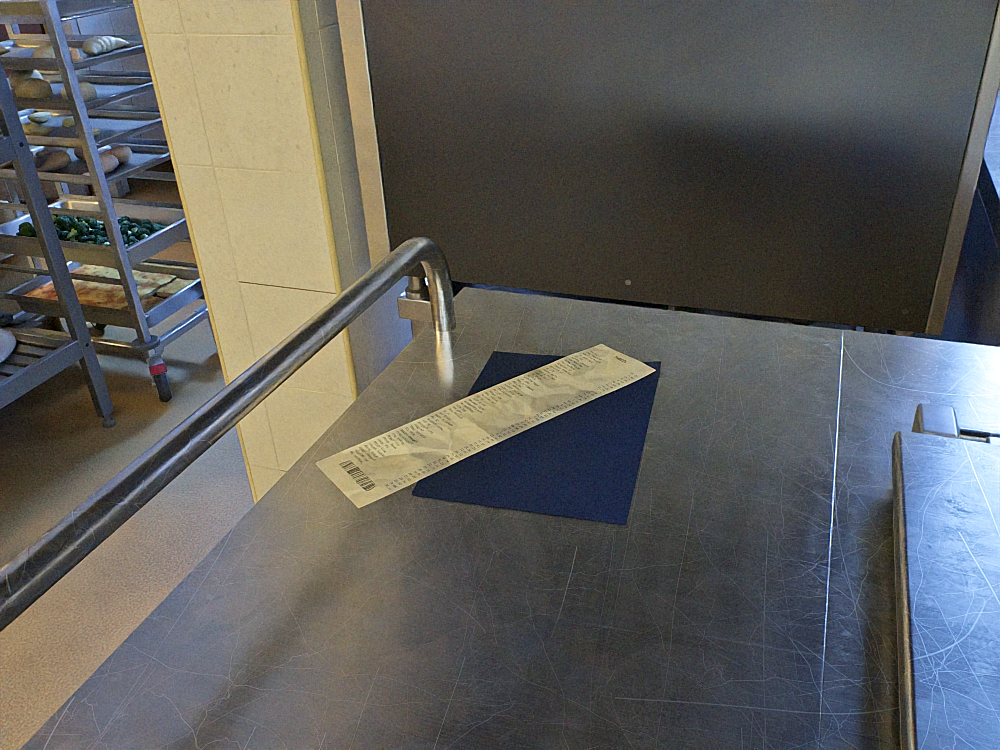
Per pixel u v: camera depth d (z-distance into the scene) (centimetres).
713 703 42.5
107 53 213.0
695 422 64.4
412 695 43.8
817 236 110.9
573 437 63.2
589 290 126.4
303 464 62.0
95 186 213.5
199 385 254.6
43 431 236.2
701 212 114.8
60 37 196.3
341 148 133.5
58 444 230.2
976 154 99.7
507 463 60.7
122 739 42.3
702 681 43.7
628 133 113.1
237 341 152.7
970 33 94.3
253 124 129.3
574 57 110.7
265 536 55.2
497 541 53.8
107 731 42.8
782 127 105.9
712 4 102.0
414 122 123.2
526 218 124.3
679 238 117.6
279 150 129.9
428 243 72.4
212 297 149.6
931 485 51.3
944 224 104.8
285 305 144.6
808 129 105.0
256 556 53.6
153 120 230.6
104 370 265.5
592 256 123.6
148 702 44.2
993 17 92.9
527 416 65.9
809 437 62.0
